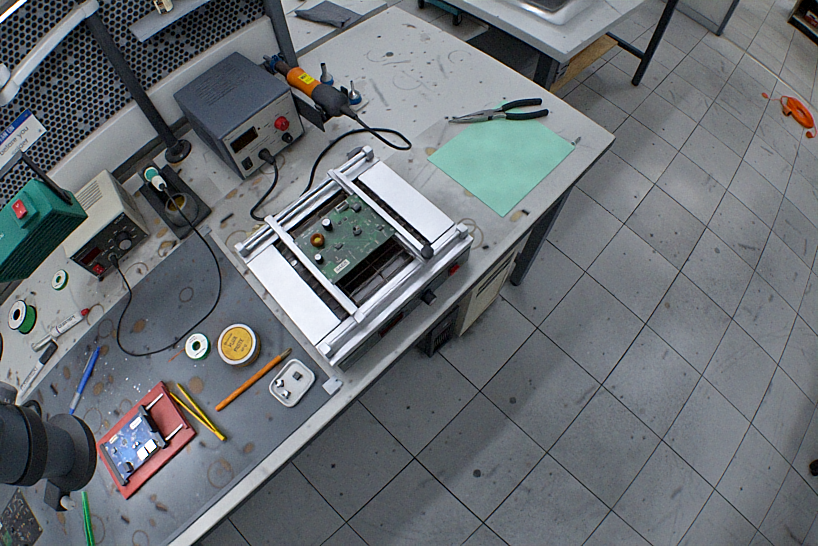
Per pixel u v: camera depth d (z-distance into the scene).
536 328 1.405
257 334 0.599
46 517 0.456
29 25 0.380
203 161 0.744
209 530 0.482
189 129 0.805
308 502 1.171
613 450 1.222
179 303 0.619
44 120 0.503
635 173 1.682
